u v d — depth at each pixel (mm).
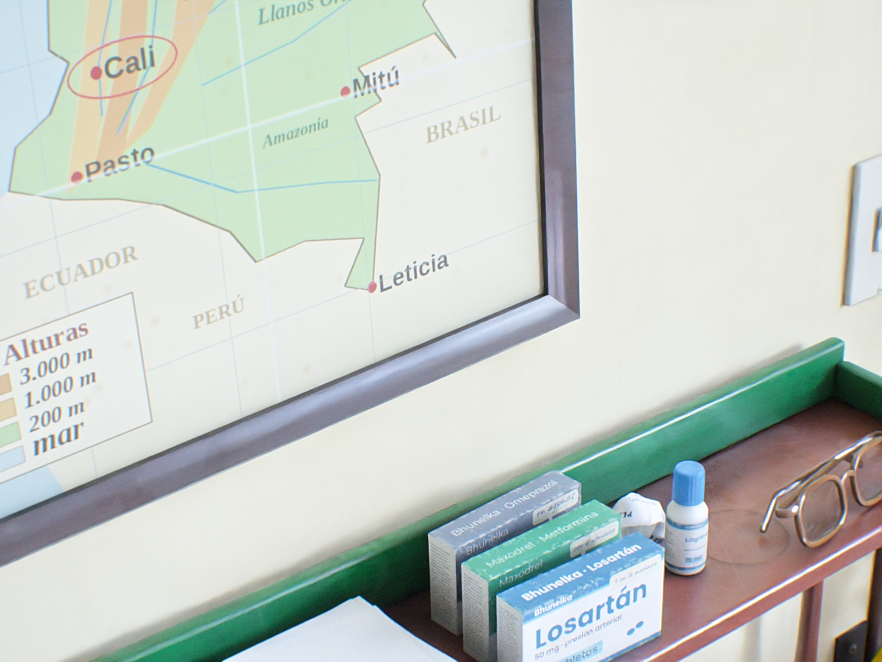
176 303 906
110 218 864
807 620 1347
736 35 1127
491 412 1101
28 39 801
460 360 1037
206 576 999
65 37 813
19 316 849
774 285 1241
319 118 924
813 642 1357
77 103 830
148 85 851
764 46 1149
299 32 897
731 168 1168
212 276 915
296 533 1032
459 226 1014
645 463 1166
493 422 1106
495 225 1031
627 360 1167
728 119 1150
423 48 952
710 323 1210
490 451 1113
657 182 1127
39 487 890
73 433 893
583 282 1114
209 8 858
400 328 1012
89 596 950
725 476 1187
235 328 936
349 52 922
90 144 842
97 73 831
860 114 1239
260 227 924
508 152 1018
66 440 891
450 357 1032
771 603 1069
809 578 1087
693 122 1129
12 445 871
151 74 850
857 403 1262
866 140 1254
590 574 976
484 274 1039
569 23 1000
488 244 1033
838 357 1268
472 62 978
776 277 1240
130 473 918
